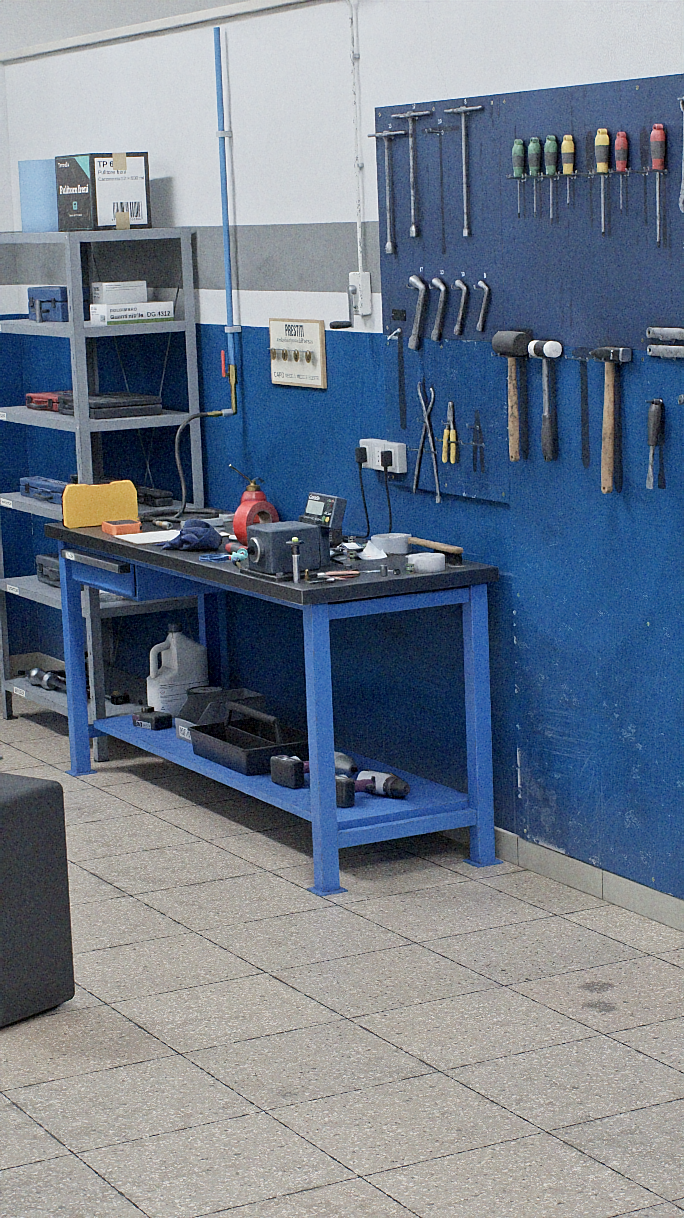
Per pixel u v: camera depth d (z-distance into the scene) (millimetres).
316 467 7412
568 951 5834
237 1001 5564
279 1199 4443
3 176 9376
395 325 6855
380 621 7161
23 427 9538
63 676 8762
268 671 7863
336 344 7213
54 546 9410
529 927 6039
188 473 8241
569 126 5991
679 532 5772
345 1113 4851
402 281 6794
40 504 8324
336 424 7268
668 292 5707
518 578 6428
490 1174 4519
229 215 7749
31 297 8473
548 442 6178
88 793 7624
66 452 9194
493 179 6322
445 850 6786
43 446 9397
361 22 6874
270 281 7547
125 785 7710
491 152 6316
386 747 7214
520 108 6174
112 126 8483
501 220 6310
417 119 6626
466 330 6522
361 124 6937
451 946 5910
